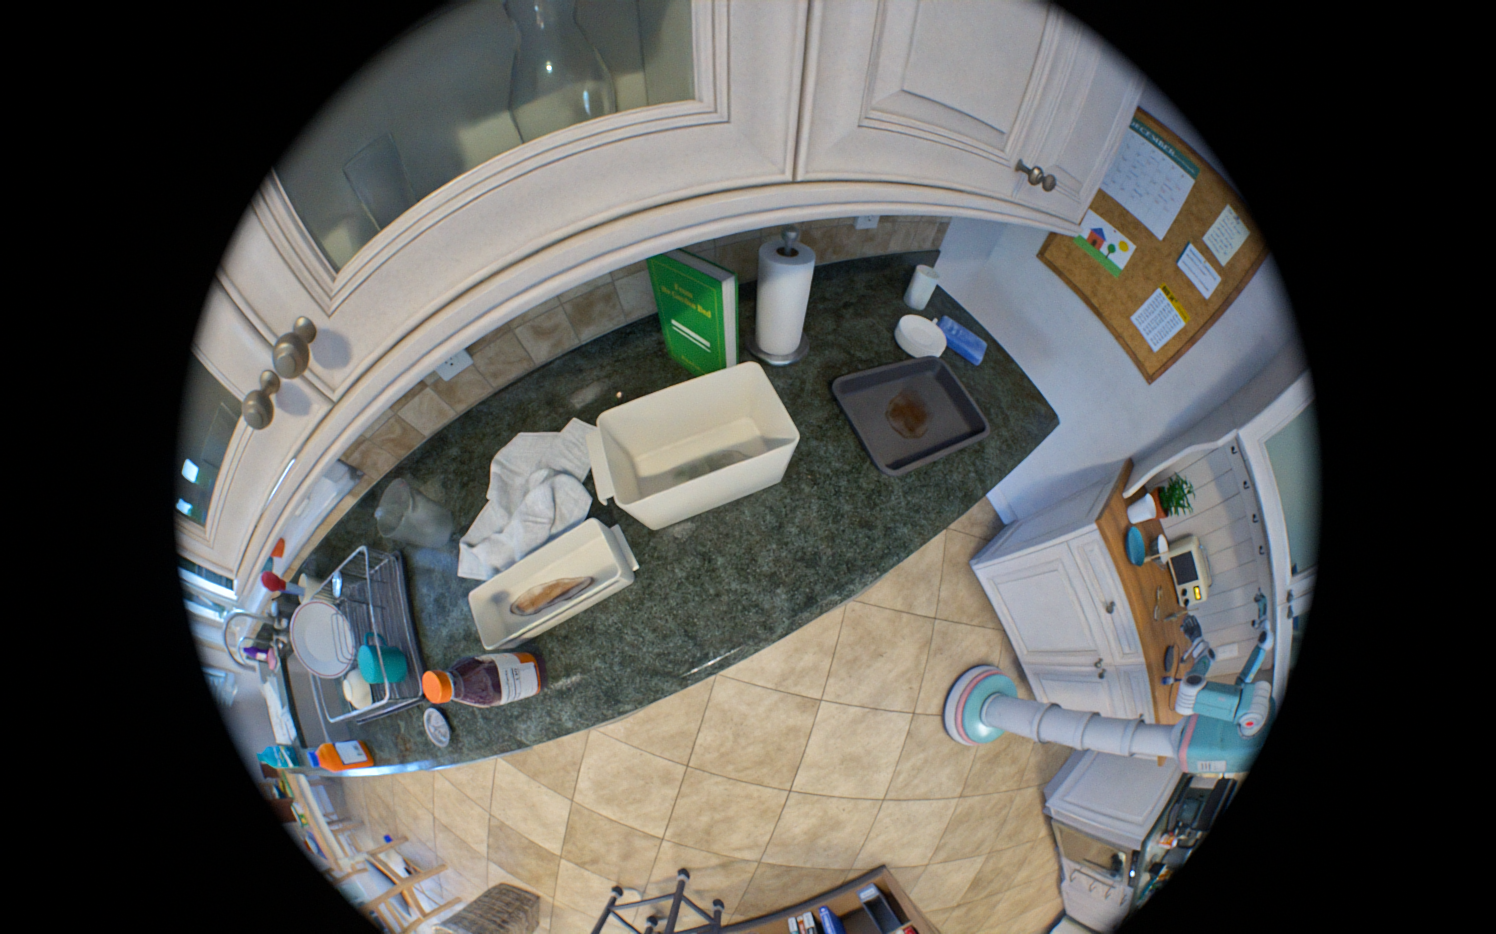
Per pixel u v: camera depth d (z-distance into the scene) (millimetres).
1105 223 404
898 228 657
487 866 659
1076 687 802
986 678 1090
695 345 574
